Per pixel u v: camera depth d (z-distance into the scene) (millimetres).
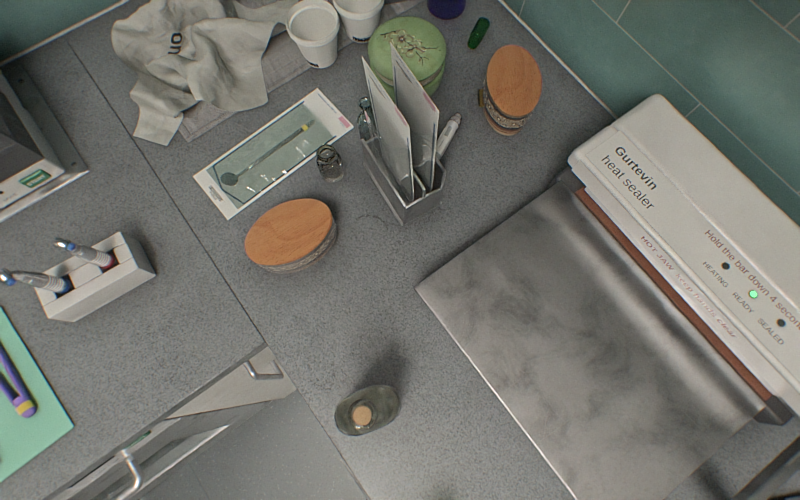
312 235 570
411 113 499
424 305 604
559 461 507
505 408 570
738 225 500
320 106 681
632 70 603
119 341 591
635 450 510
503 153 663
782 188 529
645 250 520
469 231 632
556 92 691
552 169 657
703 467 553
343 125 673
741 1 448
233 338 592
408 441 560
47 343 590
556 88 693
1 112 584
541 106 684
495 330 545
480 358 537
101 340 591
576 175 545
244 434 1422
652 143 526
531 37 717
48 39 710
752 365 486
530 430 516
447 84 694
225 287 610
